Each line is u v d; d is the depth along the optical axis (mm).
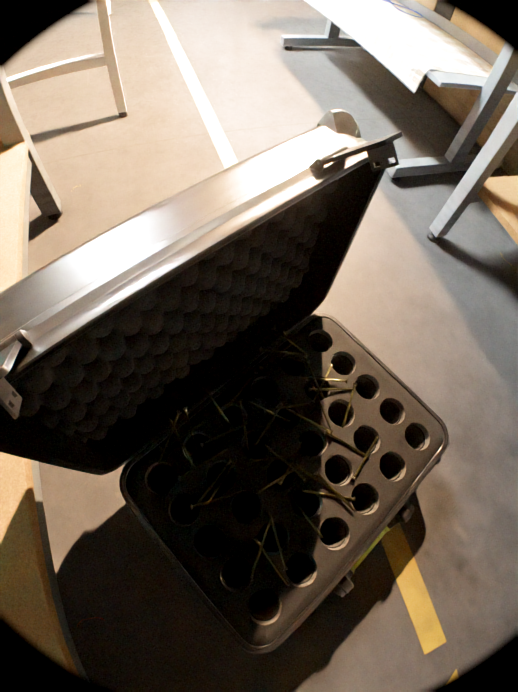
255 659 500
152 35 1419
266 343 584
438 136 1229
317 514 491
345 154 273
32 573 334
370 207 991
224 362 560
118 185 932
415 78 861
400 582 573
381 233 948
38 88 1154
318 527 477
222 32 1480
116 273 235
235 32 1492
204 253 249
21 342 195
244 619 415
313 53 1450
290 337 608
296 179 294
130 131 1049
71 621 491
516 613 551
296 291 634
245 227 263
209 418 530
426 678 494
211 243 252
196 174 979
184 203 274
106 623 499
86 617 499
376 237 938
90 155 982
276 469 625
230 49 1390
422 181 1080
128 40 1382
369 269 884
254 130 1106
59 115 1070
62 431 394
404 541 606
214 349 569
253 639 405
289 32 1551
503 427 726
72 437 416
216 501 479
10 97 570
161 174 966
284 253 470
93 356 326
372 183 389
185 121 1097
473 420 727
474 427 720
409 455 535
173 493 477
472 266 933
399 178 1051
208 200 279
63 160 963
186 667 483
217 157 1023
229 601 424
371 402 569
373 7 1068
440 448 544
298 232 452
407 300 853
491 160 693
